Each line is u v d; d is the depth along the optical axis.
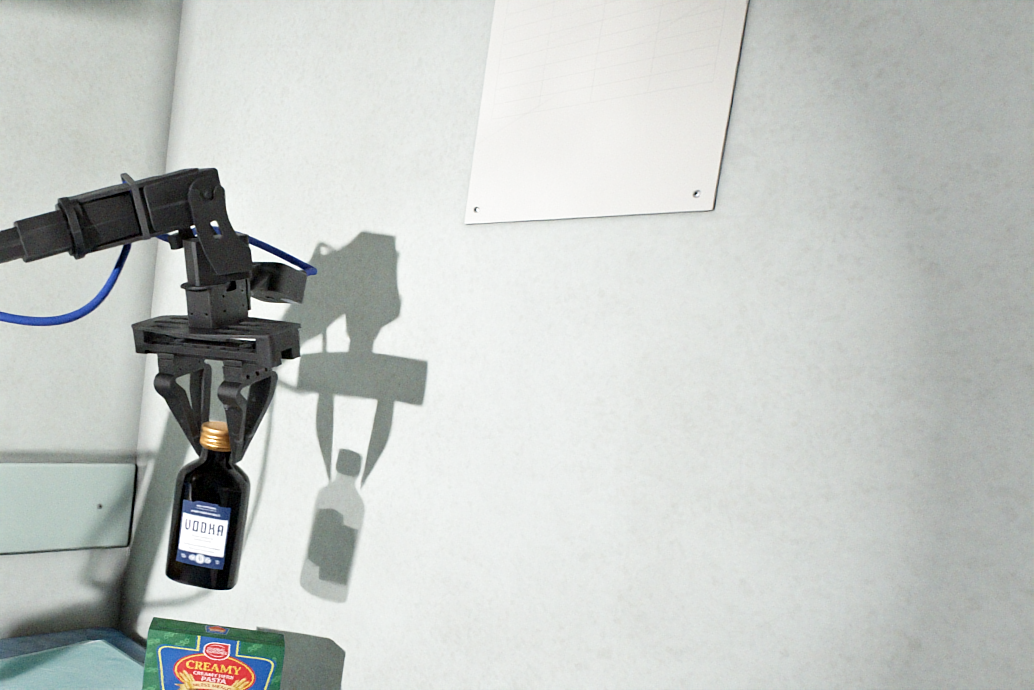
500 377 0.730
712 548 0.590
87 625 1.200
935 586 0.493
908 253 0.507
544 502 0.694
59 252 0.619
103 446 1.171
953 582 0.486
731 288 0.585
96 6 1.068
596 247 0.664
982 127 0.481
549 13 0.697
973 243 0.483
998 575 0.471
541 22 0.703
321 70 0.920
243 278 0.660
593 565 0.659
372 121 0.858
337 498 0.883
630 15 0.642
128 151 1.125
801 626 0.546
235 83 1.042
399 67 0.831
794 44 0.558
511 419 0.720
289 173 0.957
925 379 0.499
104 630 1.140
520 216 0.714
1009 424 0.469
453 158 0.776
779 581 0.557
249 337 0.625
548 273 0.696
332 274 0.898
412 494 0.804
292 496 0.939
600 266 0.661
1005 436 0.470
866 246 0.524
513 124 0.721
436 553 0.780
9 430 1.085
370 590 0.843
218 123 1.068
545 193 0.696
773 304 0.564
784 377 0.558
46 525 1.121
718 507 0.588
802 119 0.553
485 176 0.743
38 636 1.092
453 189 0.775
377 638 0.834
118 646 1.087
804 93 0.553
